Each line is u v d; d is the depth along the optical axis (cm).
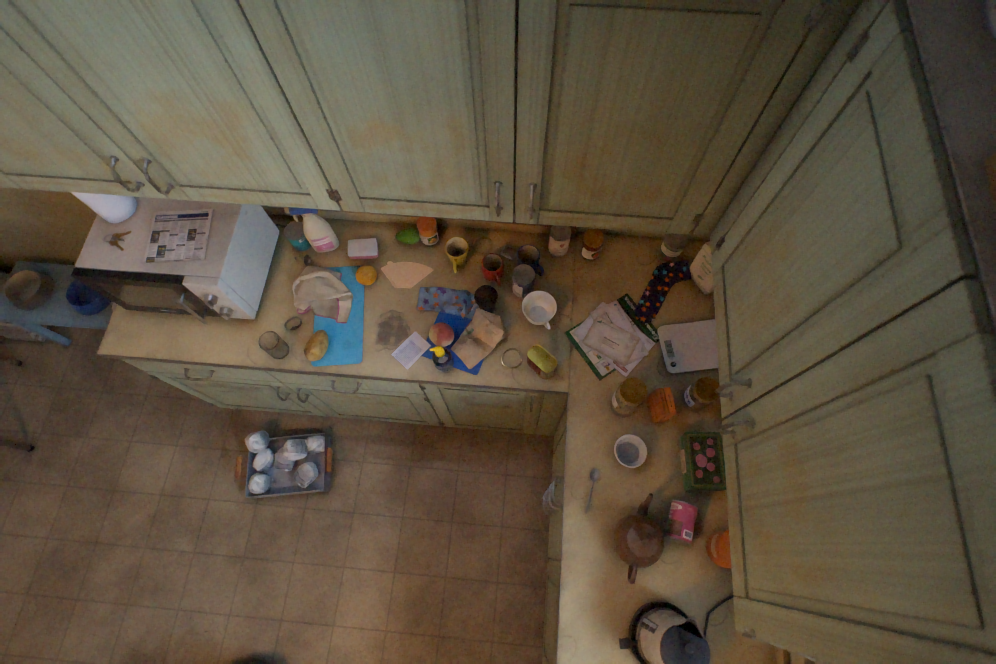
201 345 181.6
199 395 232.1
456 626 229.2
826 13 78.8
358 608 232.2
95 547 242.5
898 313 64.3
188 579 237.2
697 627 131.3
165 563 239.7
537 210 131.1
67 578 237.9
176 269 161.8
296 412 248.4
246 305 177.1
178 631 229.7
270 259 190.8
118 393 269.1
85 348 278.3
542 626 228.8
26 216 222.4
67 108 112.0
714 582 153.0
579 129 105.0
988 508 50.0
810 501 80.4
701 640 128.6
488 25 85.4
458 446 257.4
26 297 244.3
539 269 190.9
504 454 255.8
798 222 90.5
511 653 225.3
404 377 176.6
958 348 54.9
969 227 57.0
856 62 76.8
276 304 187.0
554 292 187.5
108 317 240.8
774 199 101.0
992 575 49.1
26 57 100.1
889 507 63.4
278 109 106.9
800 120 92.3
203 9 88.0
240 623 230.6
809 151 88.7
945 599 54.3
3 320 241.1
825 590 74.9
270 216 200.4
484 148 113.0
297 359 179.4
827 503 76.0
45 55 99.2
